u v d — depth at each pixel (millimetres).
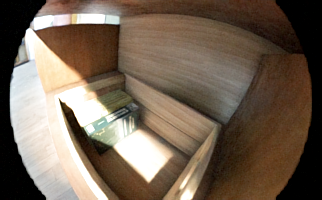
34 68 927
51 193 147
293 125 75
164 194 216
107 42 699
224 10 223
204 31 415
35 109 406
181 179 195
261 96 231
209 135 245
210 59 456
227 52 395
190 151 322
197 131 277
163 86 688
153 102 344
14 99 358
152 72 697
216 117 548
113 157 282
